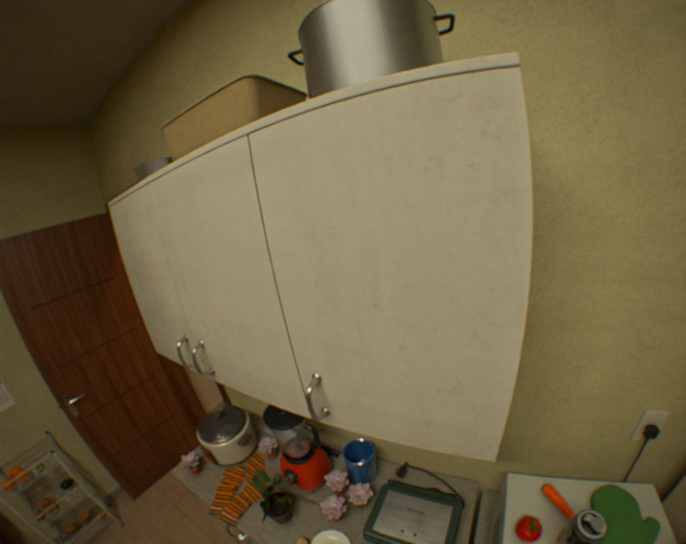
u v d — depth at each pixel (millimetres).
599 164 406
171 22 768
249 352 601
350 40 311
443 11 435
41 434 1091
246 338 587
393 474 904
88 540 1065
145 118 1016
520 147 248
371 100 304
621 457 528
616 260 441
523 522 449
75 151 1329
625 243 422
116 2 568
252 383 647
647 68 292
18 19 428
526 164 251
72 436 1268
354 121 324
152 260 707
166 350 890
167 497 1508
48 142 1159
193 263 595
